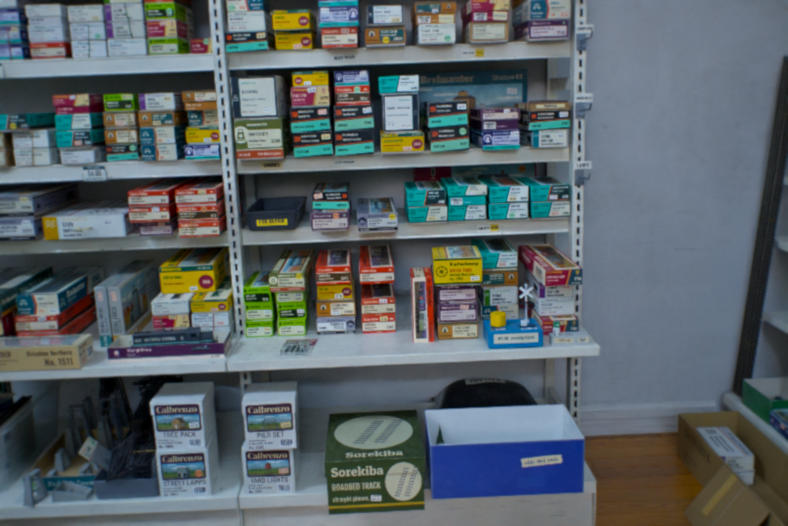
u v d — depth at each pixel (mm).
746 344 2120
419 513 1761
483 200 1802
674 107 2063
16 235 1784
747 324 2122
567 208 1810
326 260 1816
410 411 1843
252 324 1811
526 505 1763
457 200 1800
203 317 1783
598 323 2186
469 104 1984
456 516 1765
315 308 2046
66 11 1755
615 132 2073
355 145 1749
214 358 1679
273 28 1701
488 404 1929
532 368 2211
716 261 2155
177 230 1823
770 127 2079
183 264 1840
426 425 1704
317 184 1946
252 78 1698
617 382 2225
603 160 2089
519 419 1772
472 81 1972
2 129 1746
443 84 1972
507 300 1854
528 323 1710
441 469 1601
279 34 1728
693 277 2164
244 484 1724
